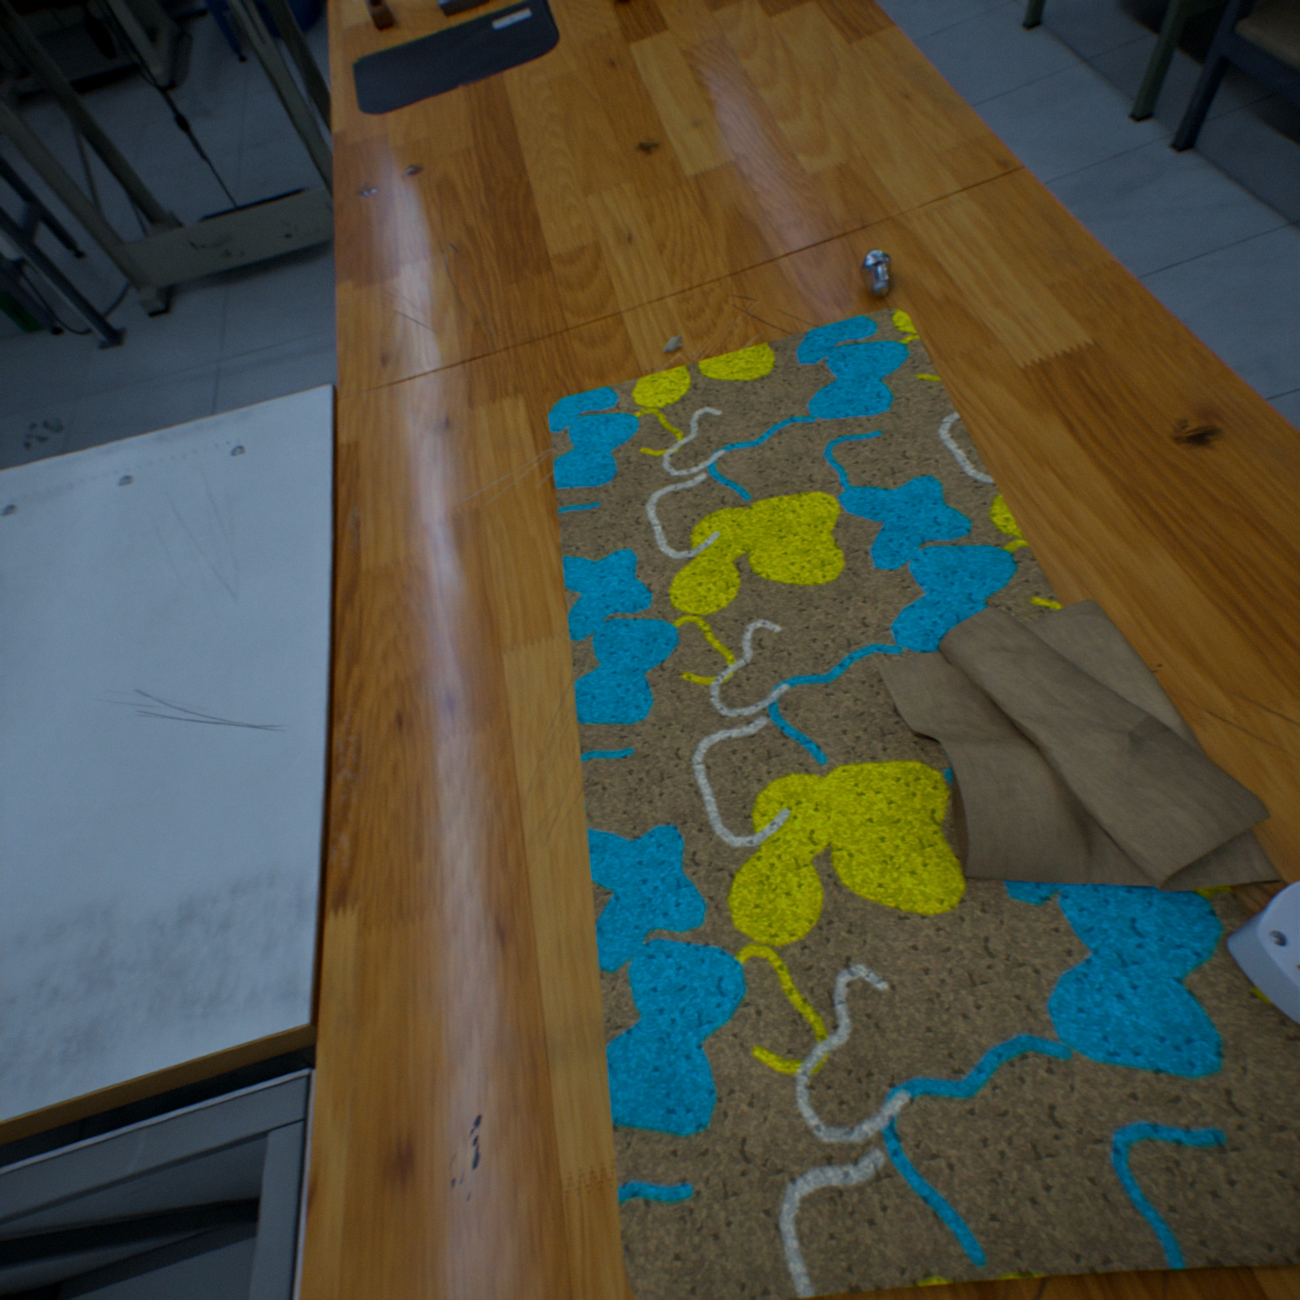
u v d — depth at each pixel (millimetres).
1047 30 2168
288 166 2727
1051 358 546
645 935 392
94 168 2976
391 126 948
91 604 613
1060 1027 340
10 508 695
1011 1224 312
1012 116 2015
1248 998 335
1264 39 1581
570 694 481
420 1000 402
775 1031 358
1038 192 640
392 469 632
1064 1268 304
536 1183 351
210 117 3036
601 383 636
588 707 470
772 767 425
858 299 622
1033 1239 309
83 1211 610
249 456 676
